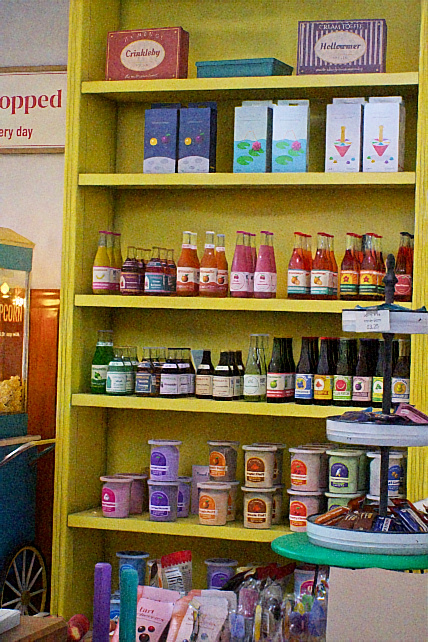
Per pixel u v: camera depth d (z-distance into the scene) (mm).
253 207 5166
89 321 5140
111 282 5055
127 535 5298
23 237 5279
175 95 5130
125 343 5315
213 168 4917
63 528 4993
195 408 4852
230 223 5192
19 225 5508
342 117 4719
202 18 5241
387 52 5019
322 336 5075
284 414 4752
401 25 5005
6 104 5527
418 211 4615
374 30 4730
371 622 707
